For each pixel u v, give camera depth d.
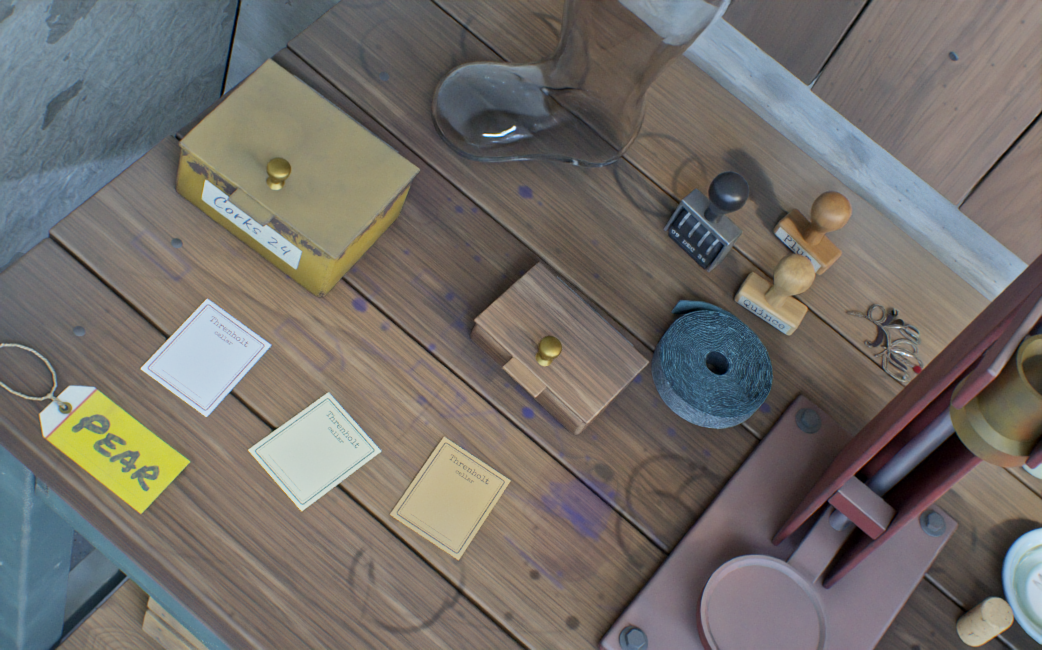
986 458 0.885
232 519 1.156
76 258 1.221
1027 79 1.221
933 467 1.168
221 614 1.125
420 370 1.245
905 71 1.285
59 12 1.528
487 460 1.225
